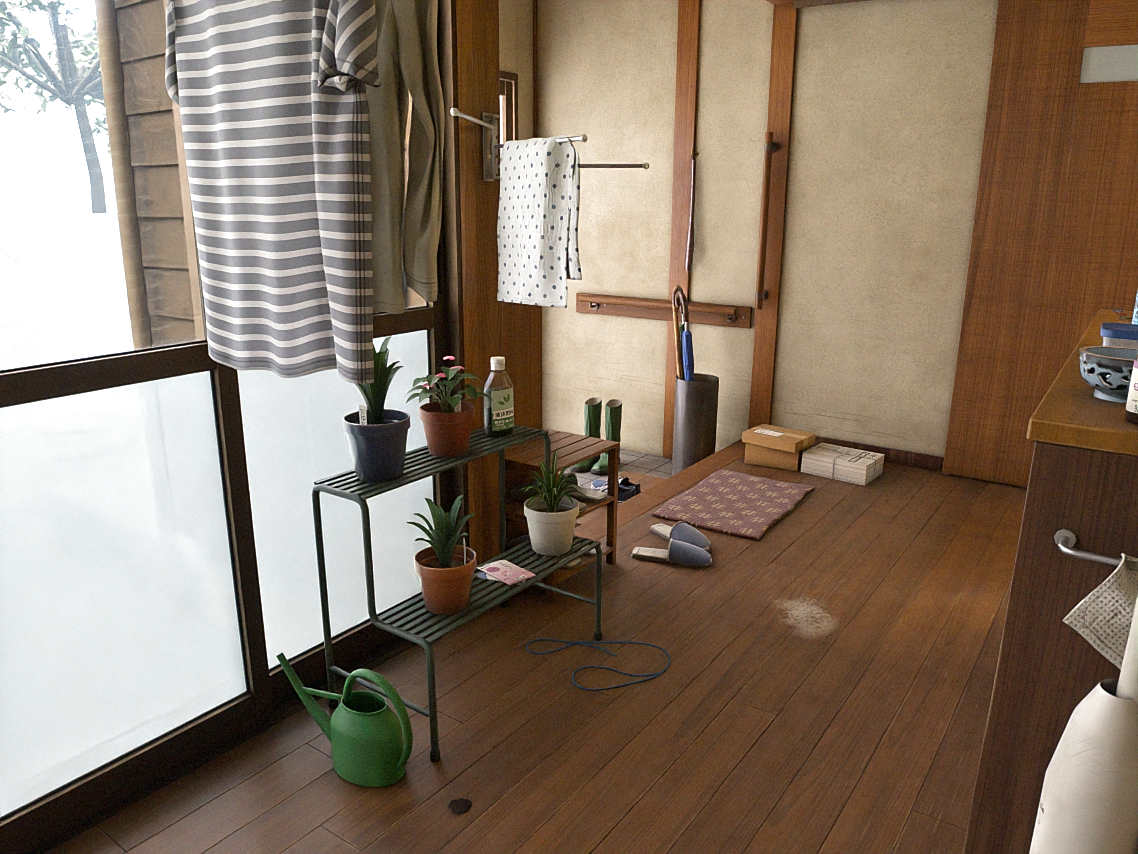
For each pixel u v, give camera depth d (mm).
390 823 1627
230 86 1364
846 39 3647
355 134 1255
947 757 1825
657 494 3492
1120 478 1021
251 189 1401
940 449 3804
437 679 2129
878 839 1587
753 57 3902
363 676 1712
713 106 4068
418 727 1932
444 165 2145
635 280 4535
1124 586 968
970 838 1234
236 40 1336
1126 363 1116
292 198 1352
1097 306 3267
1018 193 3341
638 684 2113
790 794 1714
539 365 2810
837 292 3921
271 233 1388
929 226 3624
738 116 4007
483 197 2234
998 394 3551
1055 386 1256
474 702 2032
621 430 4803
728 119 4039
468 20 2074
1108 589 971
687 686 2105
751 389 4266
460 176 2144
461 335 2252
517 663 2207
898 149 3627
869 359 3903
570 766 1801
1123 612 969
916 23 3472
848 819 1641
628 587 2648
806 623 2423
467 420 2018
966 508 3343
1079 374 1349
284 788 1721
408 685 2101
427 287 1393
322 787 1726
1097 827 877
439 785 1738
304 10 1251
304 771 1775
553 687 2098
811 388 4098
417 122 1367
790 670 2177
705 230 4237
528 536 2731
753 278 4146
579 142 4547
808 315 4026
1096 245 3223
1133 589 977
